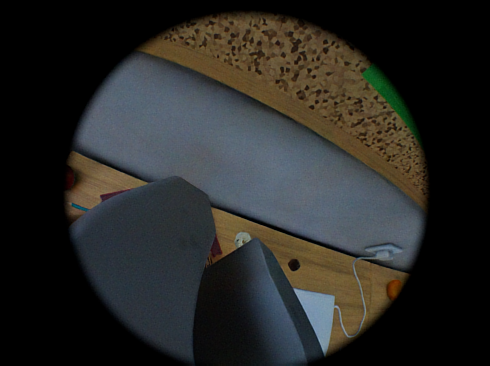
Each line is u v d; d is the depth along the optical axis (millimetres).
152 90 176
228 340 54
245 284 62
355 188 245
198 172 316
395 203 249
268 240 443
